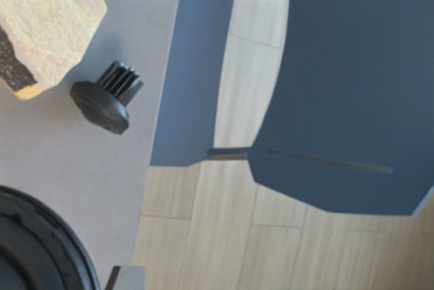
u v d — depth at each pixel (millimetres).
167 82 793
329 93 673
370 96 626
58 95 421
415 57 593
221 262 1395
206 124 804
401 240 1742
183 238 1339
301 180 658
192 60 812
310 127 680
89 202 435
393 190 563
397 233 1729
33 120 412
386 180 575
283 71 742
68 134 425
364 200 584
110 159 442
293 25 744
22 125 408
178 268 1336
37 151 414
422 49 588
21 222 106
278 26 1456
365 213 576
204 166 1361
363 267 1656
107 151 441
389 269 1721
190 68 810
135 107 451
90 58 432
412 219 1765
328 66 685
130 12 447
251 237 1437
